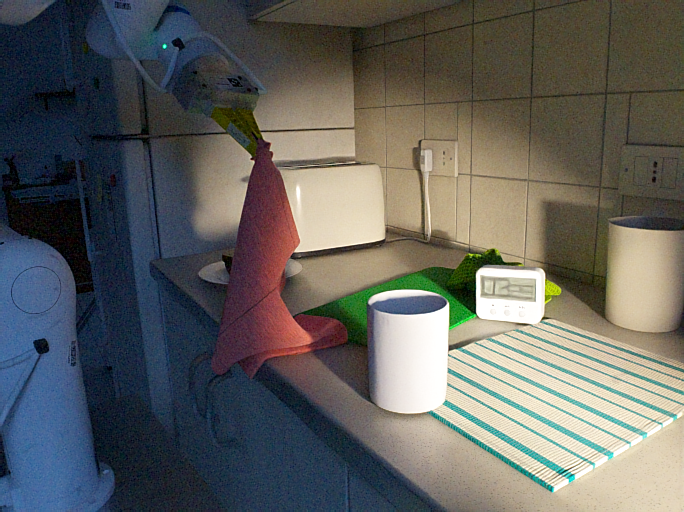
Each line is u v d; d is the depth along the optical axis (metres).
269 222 0.668
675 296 0.699
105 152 1.344
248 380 0.795
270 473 0.775
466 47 1.108
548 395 0.554
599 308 0.814
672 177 0.785
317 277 1.031
